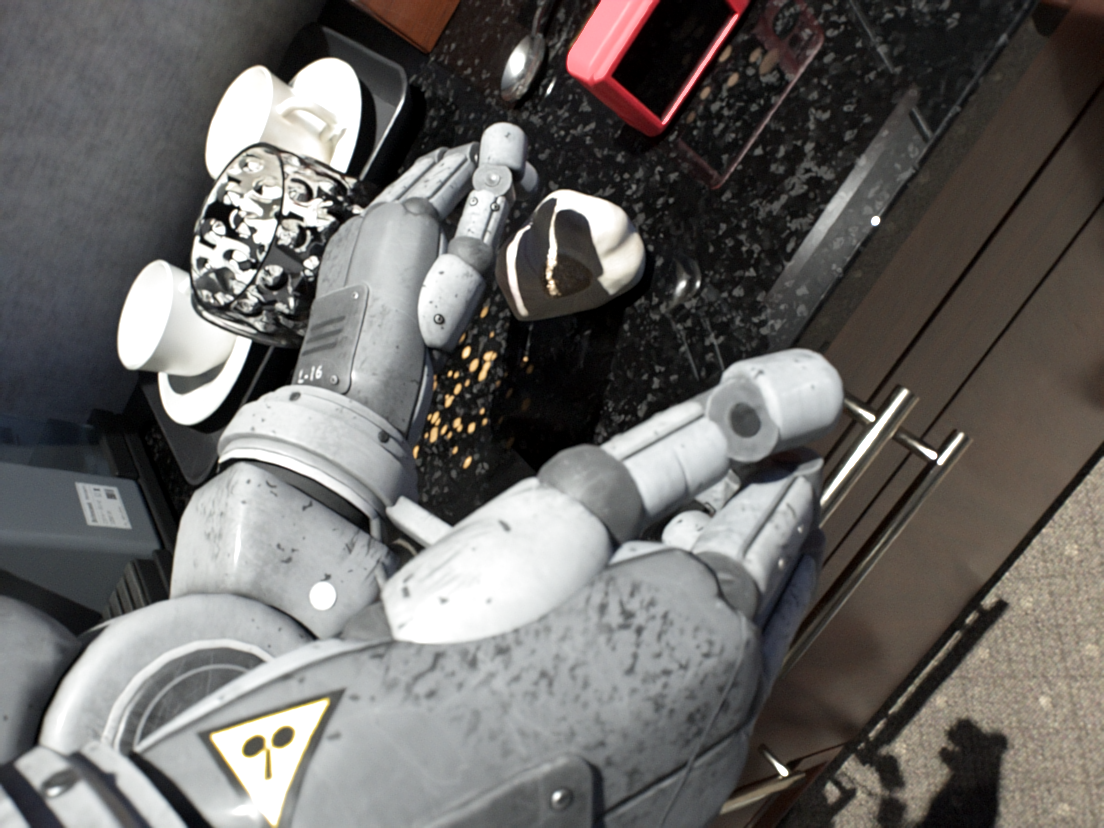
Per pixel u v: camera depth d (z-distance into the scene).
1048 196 0.424
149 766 0.089
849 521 0.521
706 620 0.110
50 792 0.078
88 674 0.174
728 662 0.110
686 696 0.107
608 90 0.346
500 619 0.103
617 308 0.378
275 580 0.209
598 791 0.103
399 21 0.502
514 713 0.096
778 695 0.657
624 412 0.362
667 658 0.106
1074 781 0.900
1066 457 0.807
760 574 0.121
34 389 0.679
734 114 0.357
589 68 0.337
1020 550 0.984
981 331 0.474
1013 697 0.956
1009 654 0.968
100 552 0.539
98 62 0.577
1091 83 0.381
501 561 0.107
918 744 1.012
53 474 0.570
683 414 0.129
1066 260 0.494
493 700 0.096
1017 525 0.848
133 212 0.648
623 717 0.102
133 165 0.629
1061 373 0.626
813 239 0.319
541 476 0.124
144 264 0.676
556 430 0.386
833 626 0.639
